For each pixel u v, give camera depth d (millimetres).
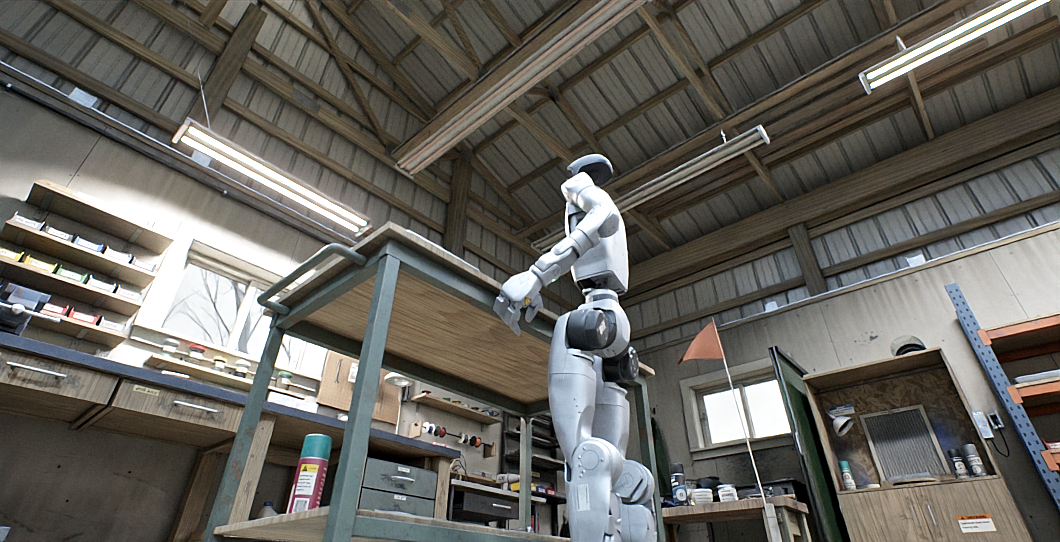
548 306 6113
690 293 5787
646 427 1644
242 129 3878
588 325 1173
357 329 1502
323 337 1487
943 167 4527
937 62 4041
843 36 4421
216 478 2763
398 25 5237
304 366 3425
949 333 3875
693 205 5755
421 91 5673
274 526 987
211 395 2237
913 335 4025
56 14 3194
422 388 4014
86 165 2845
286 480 3023
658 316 5959
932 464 3513
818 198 5004
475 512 3279
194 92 3696
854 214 4881
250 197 3515
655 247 6382
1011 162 4197
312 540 1204
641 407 1687
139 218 2948
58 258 2593
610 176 1631
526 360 1677
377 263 1127
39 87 2803
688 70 3972
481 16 4990
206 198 3283
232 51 3857
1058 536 3097
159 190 3086
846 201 4805
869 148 4997
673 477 2463
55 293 2530
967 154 4281
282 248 3554
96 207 2614
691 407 4995
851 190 4817
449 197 5319
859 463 3801
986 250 3936
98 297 2558
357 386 945
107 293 2540
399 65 5534
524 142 5809
